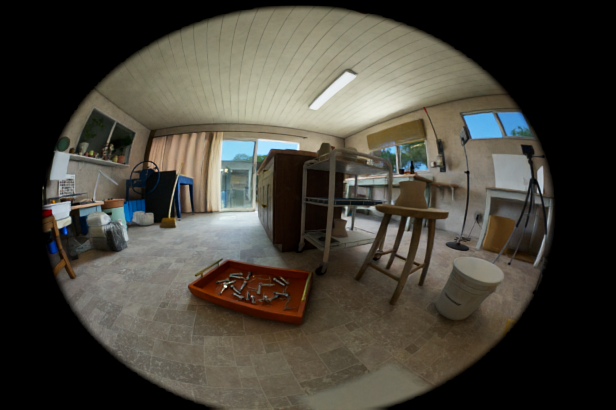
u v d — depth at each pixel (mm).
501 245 468
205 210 2761
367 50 449
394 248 667
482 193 914
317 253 1003
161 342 131
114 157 1000
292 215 982
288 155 893
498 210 693
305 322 367
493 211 768
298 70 1013
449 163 1318
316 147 3395
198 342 200
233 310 398
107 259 402
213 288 510
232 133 2675
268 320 369
